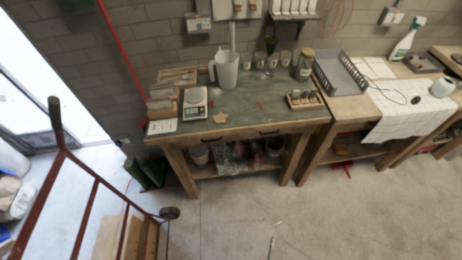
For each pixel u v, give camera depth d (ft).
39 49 2.685
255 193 5.043
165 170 5.304
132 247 3.293
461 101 3.021
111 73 3.305
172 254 4.210
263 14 2.940
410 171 5.298
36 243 4.257
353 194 4.952
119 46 2.805
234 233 4.479
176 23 2.853
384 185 5.070
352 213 4.664
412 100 2.922
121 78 3.424
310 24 3.154
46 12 2.381
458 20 3.335
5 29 12.382
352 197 4.905
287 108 2.893
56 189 5.093
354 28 3.287
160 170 5.023
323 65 3.547
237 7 2.753
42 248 4.197
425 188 4.975
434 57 3.786
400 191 4.952
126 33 2.826
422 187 4.996
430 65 3.649
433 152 5.671
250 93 3.092
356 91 3.117
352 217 4.607
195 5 2.635
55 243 4.272
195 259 4.157
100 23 2.639
